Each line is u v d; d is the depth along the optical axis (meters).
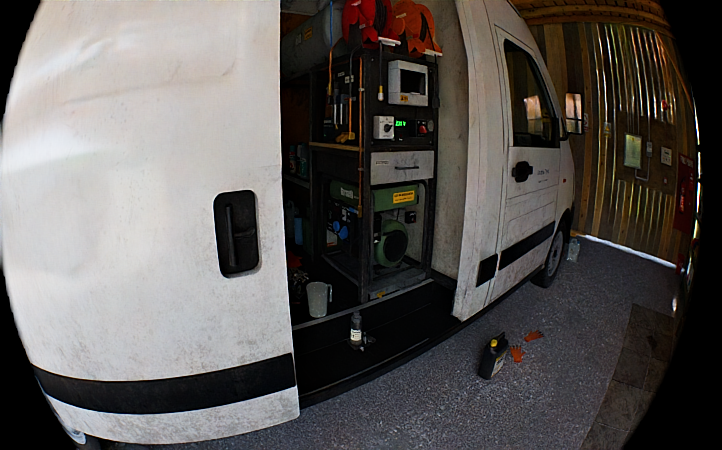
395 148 1.622
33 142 0.402
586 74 3.599
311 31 1.912
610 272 2.696
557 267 2.762
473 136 1.586
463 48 1.649
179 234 0.722
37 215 0.436
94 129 0.548
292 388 0.987
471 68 1.529
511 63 4.954
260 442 1.252
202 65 0.717
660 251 2.428
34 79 0.368
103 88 0.560
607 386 1.145
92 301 0.572
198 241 0.752
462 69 1.684
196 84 0.705
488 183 1.564
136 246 0.654
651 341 1.191
